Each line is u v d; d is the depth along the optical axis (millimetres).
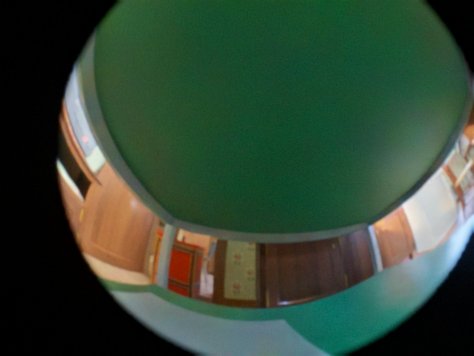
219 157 234
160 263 342
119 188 548
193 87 144
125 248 397
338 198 373
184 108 163
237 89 153
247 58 127
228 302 583
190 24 85
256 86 152
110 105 119
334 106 170
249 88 153
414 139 211
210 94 154
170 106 157
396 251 626
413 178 371
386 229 836
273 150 225
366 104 164
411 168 306
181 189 320
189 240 4935
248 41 113
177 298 205
